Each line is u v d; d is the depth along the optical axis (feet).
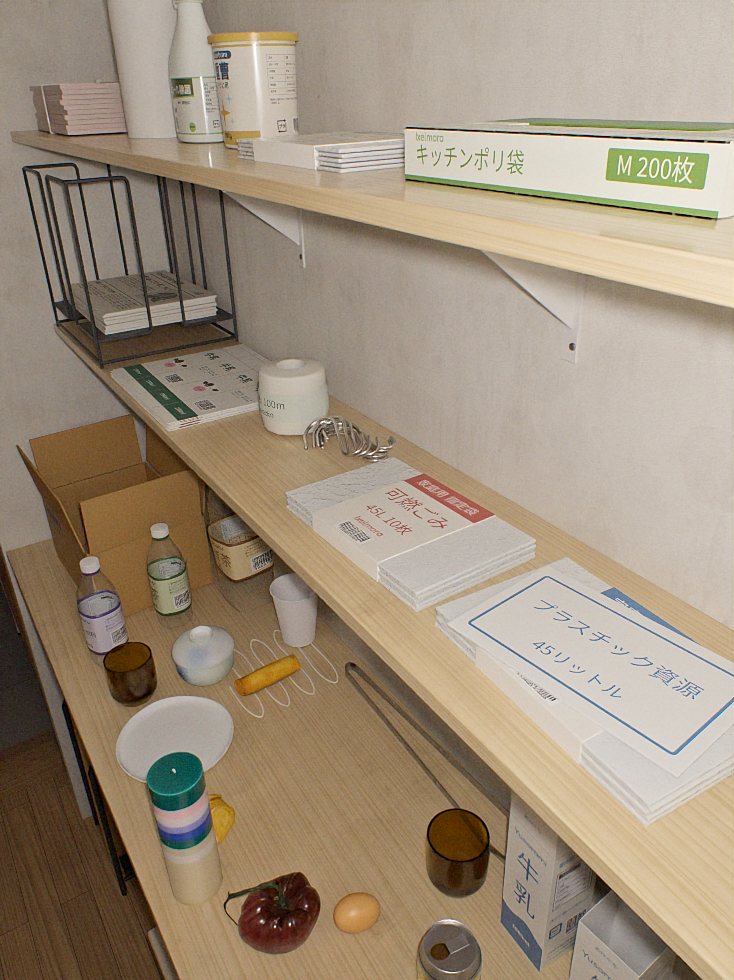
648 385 2.177
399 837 3.402
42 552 5.587
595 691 1.842
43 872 6.511
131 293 4.670
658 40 1.868
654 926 1.459
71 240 5.051
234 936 3.029
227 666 4.235
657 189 1.283
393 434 3.408
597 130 1.464
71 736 6.371
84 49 4.676
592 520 2.518
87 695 4.256
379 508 2.674
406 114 2.756
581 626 2.060
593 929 2.624
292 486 2.998
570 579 2.253
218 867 3.173
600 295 2.234
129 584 4.786
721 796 1.664
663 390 2.138
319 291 3.667
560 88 2.153
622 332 2.203
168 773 2.931
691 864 1.524
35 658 6.088
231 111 2.757
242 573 4.687
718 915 1.431
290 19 3.230
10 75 4.527
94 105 3.939
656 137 1.270
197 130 3.122
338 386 3.768
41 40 4.542
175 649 4.207
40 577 5.301
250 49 2.636
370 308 3.320
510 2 2.220
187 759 2.989
